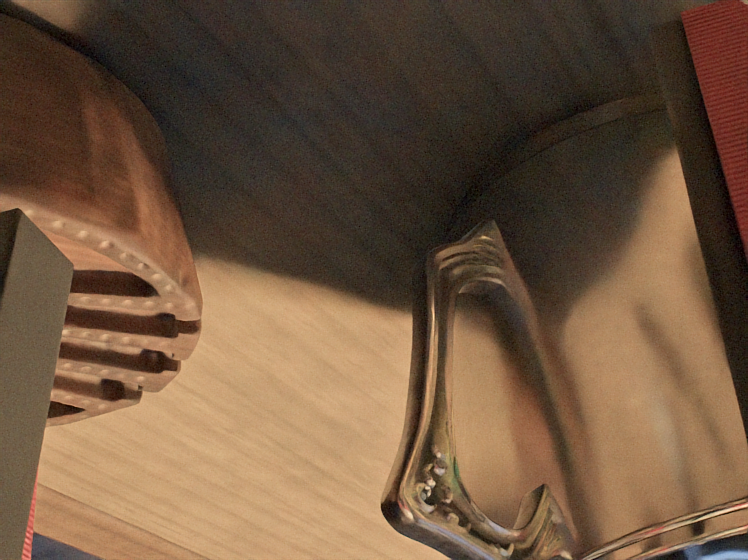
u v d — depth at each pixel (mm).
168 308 154
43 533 292
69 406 173
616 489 147
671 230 161
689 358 150
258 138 184
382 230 208
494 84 181
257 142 185
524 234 174
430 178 198
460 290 168
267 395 251
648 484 145
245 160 188
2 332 75
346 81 176
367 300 226
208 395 248
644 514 143
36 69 150
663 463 145
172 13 161
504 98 184
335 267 216
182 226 161
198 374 240
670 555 141
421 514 137
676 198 165
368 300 226
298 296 222
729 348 55
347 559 335
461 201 201
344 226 206
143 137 163
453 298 165
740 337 55
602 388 154
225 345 232
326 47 170
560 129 188
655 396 150
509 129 191
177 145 183
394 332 237
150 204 152
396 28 169
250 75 173
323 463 282
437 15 168
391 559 339
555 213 172
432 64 176
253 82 174
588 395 155
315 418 262
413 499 138
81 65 158
